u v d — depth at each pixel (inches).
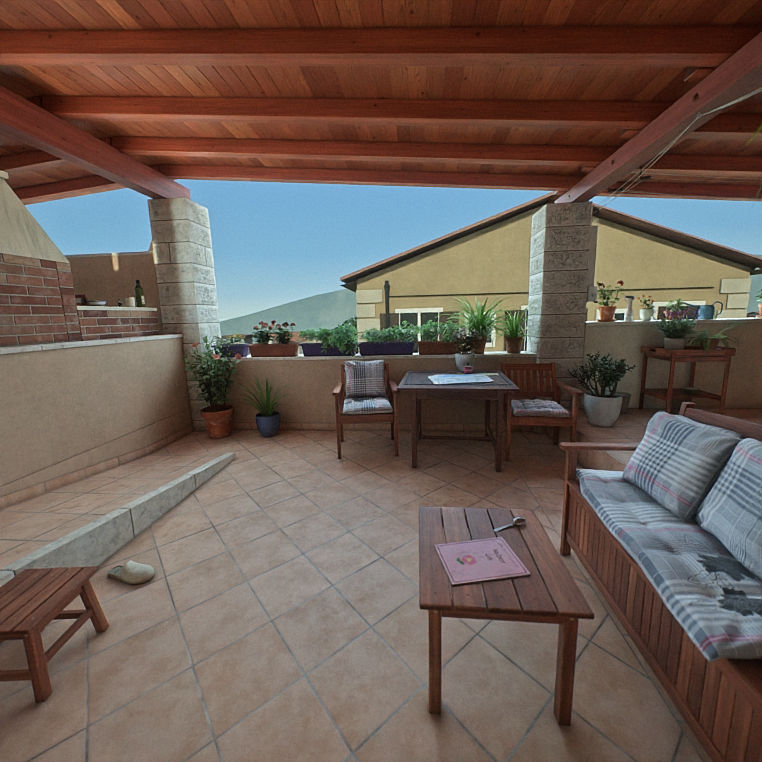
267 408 159.05
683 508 54.54
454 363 156.78
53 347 105.61
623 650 55.53
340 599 66.95
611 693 49.36
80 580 57.15
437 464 125.87
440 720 46.61
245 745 44.42
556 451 134.80
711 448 54.19
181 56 78.28
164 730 46.27
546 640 57.55
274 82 92.97
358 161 138.93
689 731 44.71
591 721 46.06
